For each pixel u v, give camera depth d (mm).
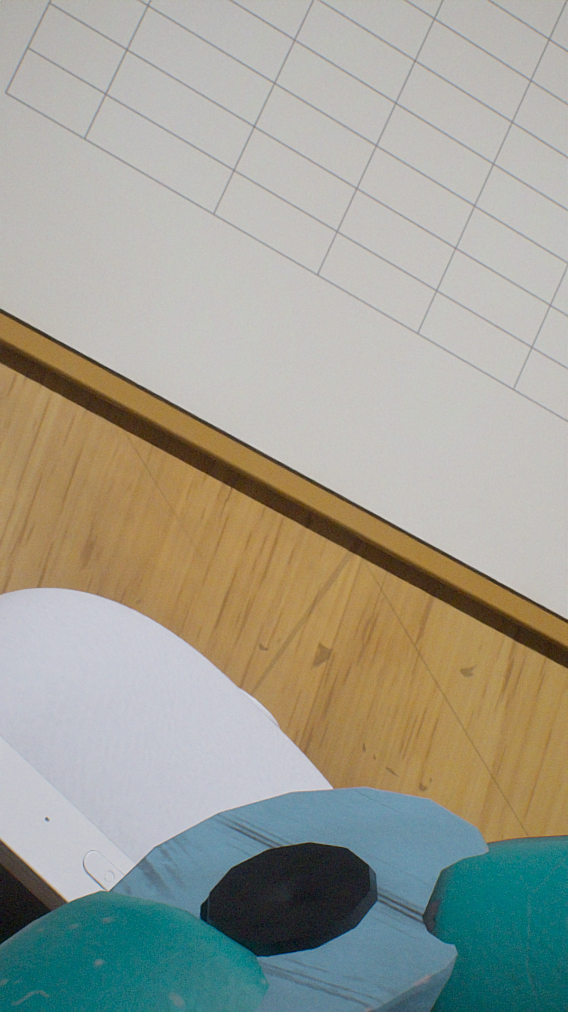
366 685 602
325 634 597
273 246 585
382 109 595
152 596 580
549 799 622
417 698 607
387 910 108
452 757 611
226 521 587
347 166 592
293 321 587
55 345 566
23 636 506
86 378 569
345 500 595
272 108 584
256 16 582
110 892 111
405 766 606
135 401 573
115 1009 103
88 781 495
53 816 488
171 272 575
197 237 577
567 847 109
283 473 588
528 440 612
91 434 573
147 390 575
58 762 492
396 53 596
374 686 602
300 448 589
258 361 584
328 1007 103
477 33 605
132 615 542
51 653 506
